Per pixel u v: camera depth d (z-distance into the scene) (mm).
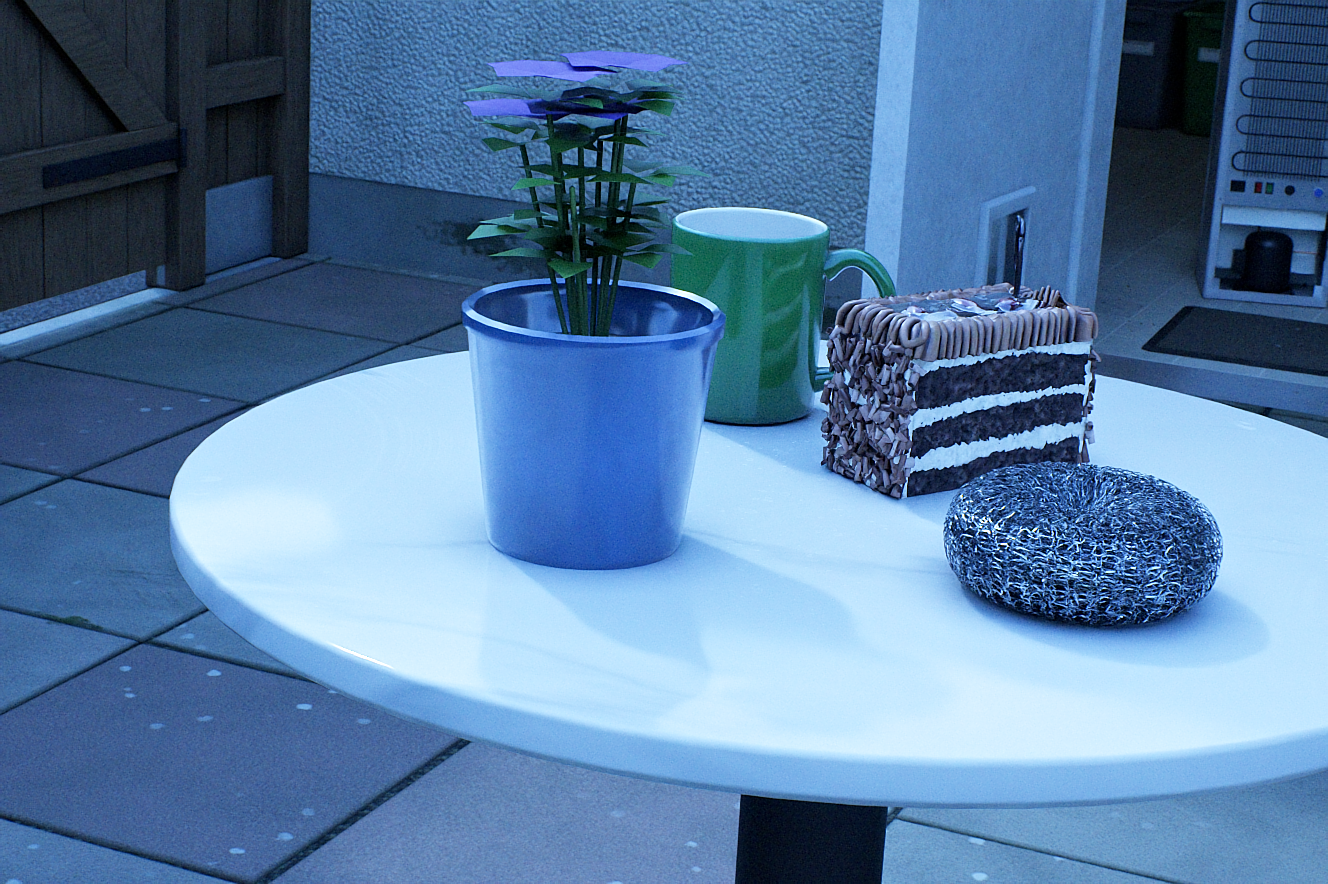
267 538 1052
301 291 4619
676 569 1042
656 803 2545
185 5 4432
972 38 3637
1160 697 932
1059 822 2555
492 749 2656
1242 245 5020
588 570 1035
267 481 1127
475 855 2409
